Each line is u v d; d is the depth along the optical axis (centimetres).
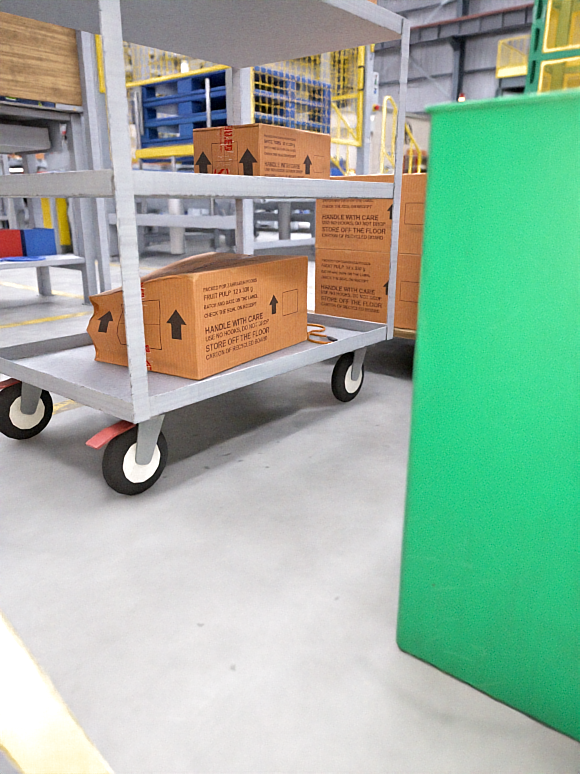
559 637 52.7
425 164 2054.8
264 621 69.8
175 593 74.7
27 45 234.9
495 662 57.6
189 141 433.8
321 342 138.0
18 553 83.2
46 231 281.5
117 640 66.7
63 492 100.6
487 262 49.1
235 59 146.0
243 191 97.9
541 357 48.1
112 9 74.0
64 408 141.4
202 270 114.2
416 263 154.0
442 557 58.7
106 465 93.7
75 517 92.7
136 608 72.0
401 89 127.6
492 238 48.4
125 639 66.9
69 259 270.1
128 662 63.5
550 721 55.3
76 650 65.2
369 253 162.2
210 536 87.5
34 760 34.6
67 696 59.2
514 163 46.0
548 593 52.4
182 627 68.8
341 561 81.5
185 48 135.7
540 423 49.4
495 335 50.1
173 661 63.7
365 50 453.0
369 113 468.7
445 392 54.3
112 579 77.5
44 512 94.2
